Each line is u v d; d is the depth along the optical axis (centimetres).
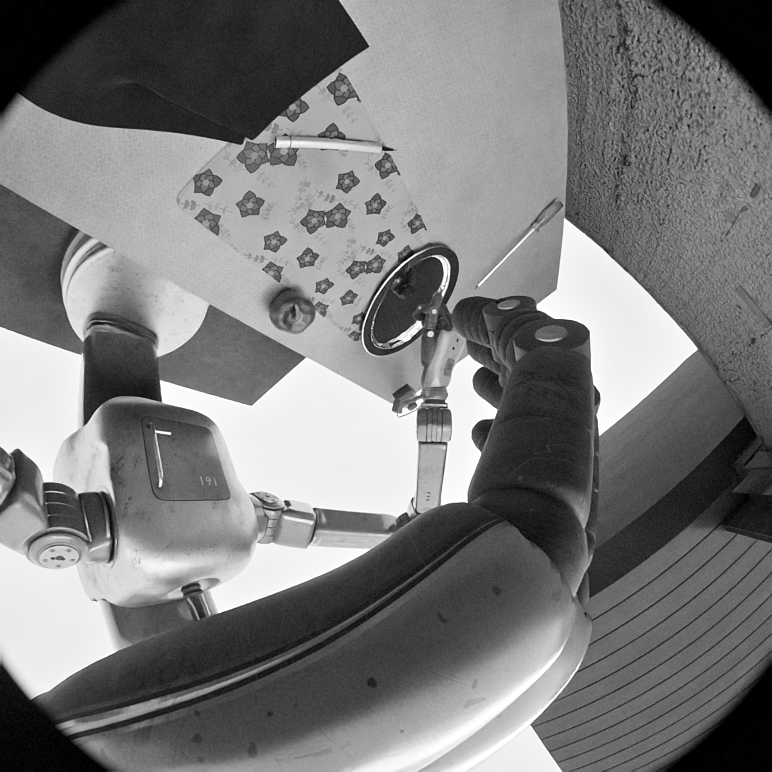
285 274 53.6
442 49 30.2
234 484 64.0
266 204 41.0
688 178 52.3
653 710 70.4
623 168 72.5
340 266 58.5
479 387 17.2
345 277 61.4
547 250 88.3
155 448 48.4
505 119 44.5
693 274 73.9
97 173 23.9
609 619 97.6
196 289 46.2
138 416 51.5
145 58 16.6
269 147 34.1
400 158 44.7
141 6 11.6
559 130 50.2
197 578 46.1
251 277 50.5
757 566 70.3
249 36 20.6
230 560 52.6
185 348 144.5
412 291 75.1
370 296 69.6
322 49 25.5
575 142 83.7
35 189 19.5
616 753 68.0
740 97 22.8
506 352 8.5
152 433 49.8
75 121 17.4
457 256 69.6
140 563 37.3
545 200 68.3
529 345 7.1
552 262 95.8
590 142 77.1
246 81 25.3
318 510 82.8
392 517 92.6
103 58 13.8
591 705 85.6
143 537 39.2
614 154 72.1
